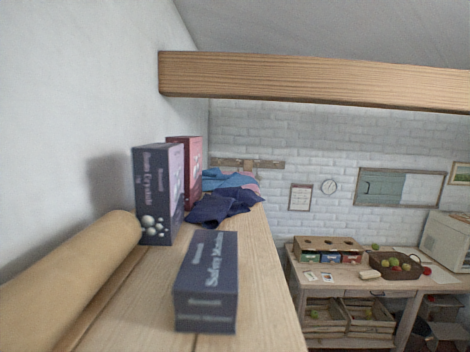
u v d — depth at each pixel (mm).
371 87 611
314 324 1646
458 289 1414
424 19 701
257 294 249
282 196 1850
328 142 1732
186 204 488
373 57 1098
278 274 287
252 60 600
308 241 1745
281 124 1705
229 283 193
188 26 874
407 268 1545
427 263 1670
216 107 1685
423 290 1452
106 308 216
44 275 171
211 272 208
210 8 732
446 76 598
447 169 1767
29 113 232
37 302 151
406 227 1900
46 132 257
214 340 189
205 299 185
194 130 1192
